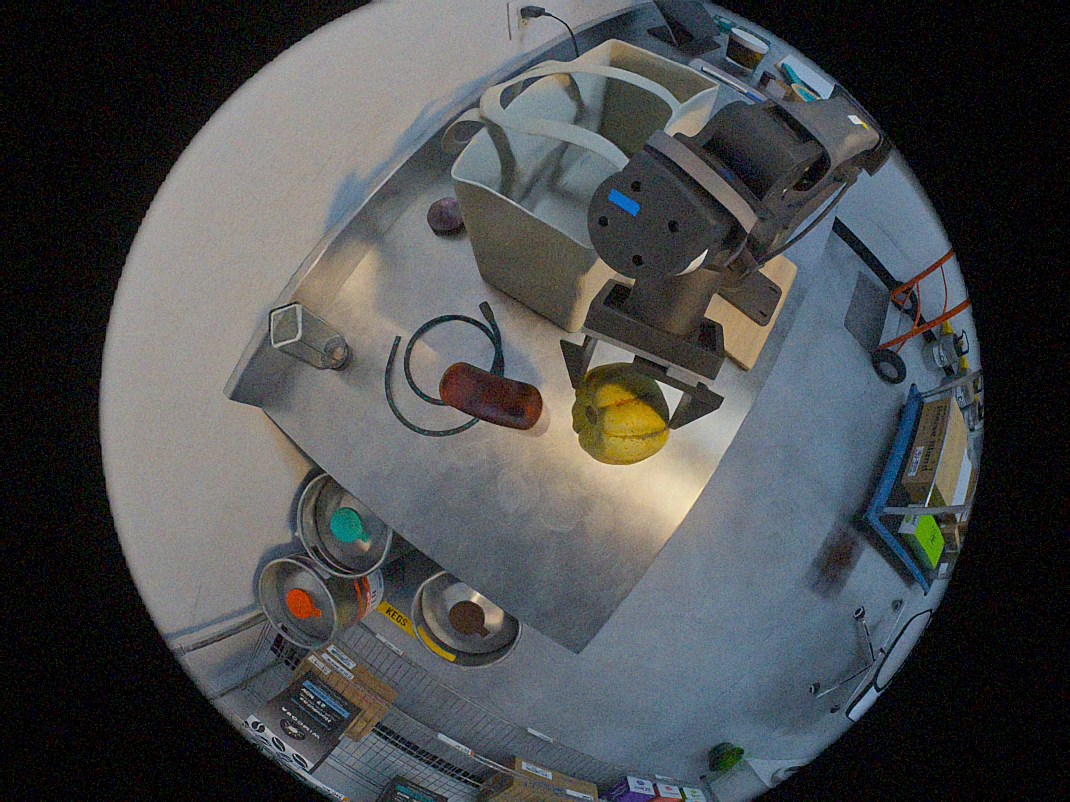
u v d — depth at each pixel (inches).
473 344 25.23
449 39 17.22
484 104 16.52
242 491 28.89
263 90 9.97
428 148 23.43
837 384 60.55
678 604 57.27
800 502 58.60
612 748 54.32
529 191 23.51
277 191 16.50
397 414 24.51
